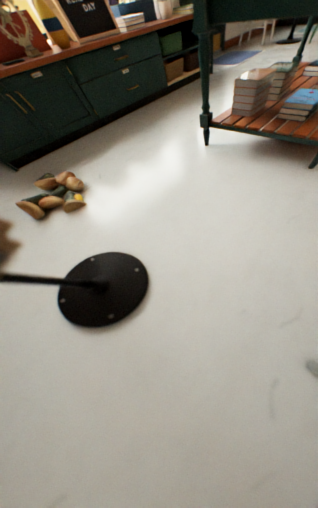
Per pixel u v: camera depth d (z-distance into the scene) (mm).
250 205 861
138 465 428
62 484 425
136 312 634
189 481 405
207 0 602
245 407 464
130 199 987
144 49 1419
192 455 427
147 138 1373
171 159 1168
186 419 464
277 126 903
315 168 958
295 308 583
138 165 1172
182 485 403
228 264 698
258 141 1172
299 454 409
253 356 523
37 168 1303
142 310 635
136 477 418
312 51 2165
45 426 487
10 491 428
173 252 759
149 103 1795
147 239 814
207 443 435
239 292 632
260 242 738
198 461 421
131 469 426
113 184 1085
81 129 1483
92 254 802
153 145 1301
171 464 423
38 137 1271
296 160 1015
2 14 917
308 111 849
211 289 650
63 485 424
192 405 478
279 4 537
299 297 600
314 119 901
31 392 535
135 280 678
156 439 449
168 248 773
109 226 888
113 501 402
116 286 664
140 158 1219
